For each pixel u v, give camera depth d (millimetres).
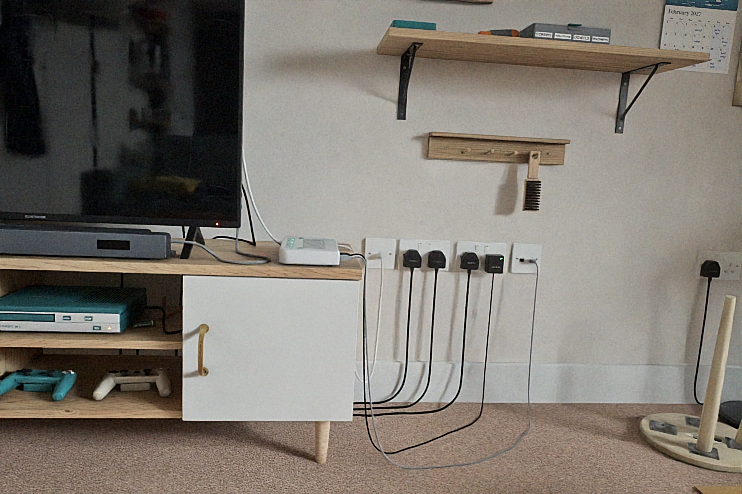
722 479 1359
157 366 1487
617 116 1641
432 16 1544
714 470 1397
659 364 1788
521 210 1660
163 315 1328
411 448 1427
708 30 1624
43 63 1221
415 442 1459
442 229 1644
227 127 1283
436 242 1639
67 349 1586
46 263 1138
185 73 1255
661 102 1652
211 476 1256
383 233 1628
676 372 1785
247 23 1497
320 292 1210
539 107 1616
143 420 1499
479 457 1401
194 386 1215
